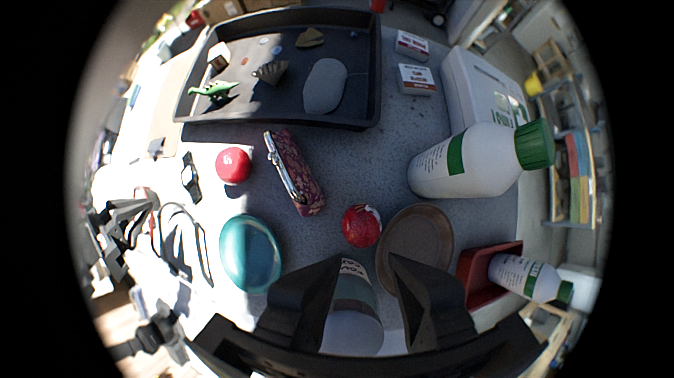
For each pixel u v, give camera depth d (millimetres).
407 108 255
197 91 196
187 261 222
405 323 75
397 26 1115
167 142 237
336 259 117
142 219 107
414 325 69
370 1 1036
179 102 201
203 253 225
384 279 217
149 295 256
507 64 1181
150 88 253
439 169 153
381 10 1085
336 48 258
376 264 208
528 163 60
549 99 765
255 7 929
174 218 228
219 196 235
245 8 919
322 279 86
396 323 225
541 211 1017
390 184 244
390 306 228
